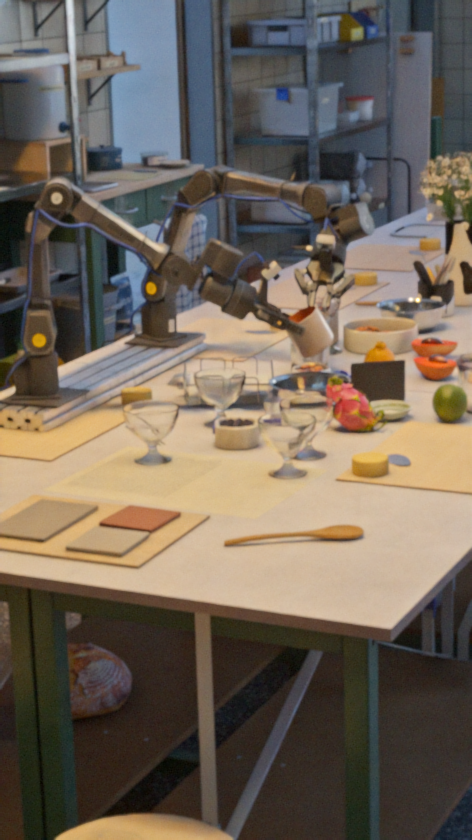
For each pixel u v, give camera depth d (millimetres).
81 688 3453
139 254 3432
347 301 4576
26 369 3489
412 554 2696
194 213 3894
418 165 8883
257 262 8518
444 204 4460
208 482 3087
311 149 7878
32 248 3400
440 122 8994
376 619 2443
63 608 2722
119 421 3488
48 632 2744
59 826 2834
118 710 3510
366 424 3358
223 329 4290
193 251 6783
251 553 2723
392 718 3435
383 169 8968
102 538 2768
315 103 7817
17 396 3501
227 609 2518
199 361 3986
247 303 3465
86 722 3460
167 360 3916
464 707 3474
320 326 3506
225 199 8132
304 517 2885
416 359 3784
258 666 3704
